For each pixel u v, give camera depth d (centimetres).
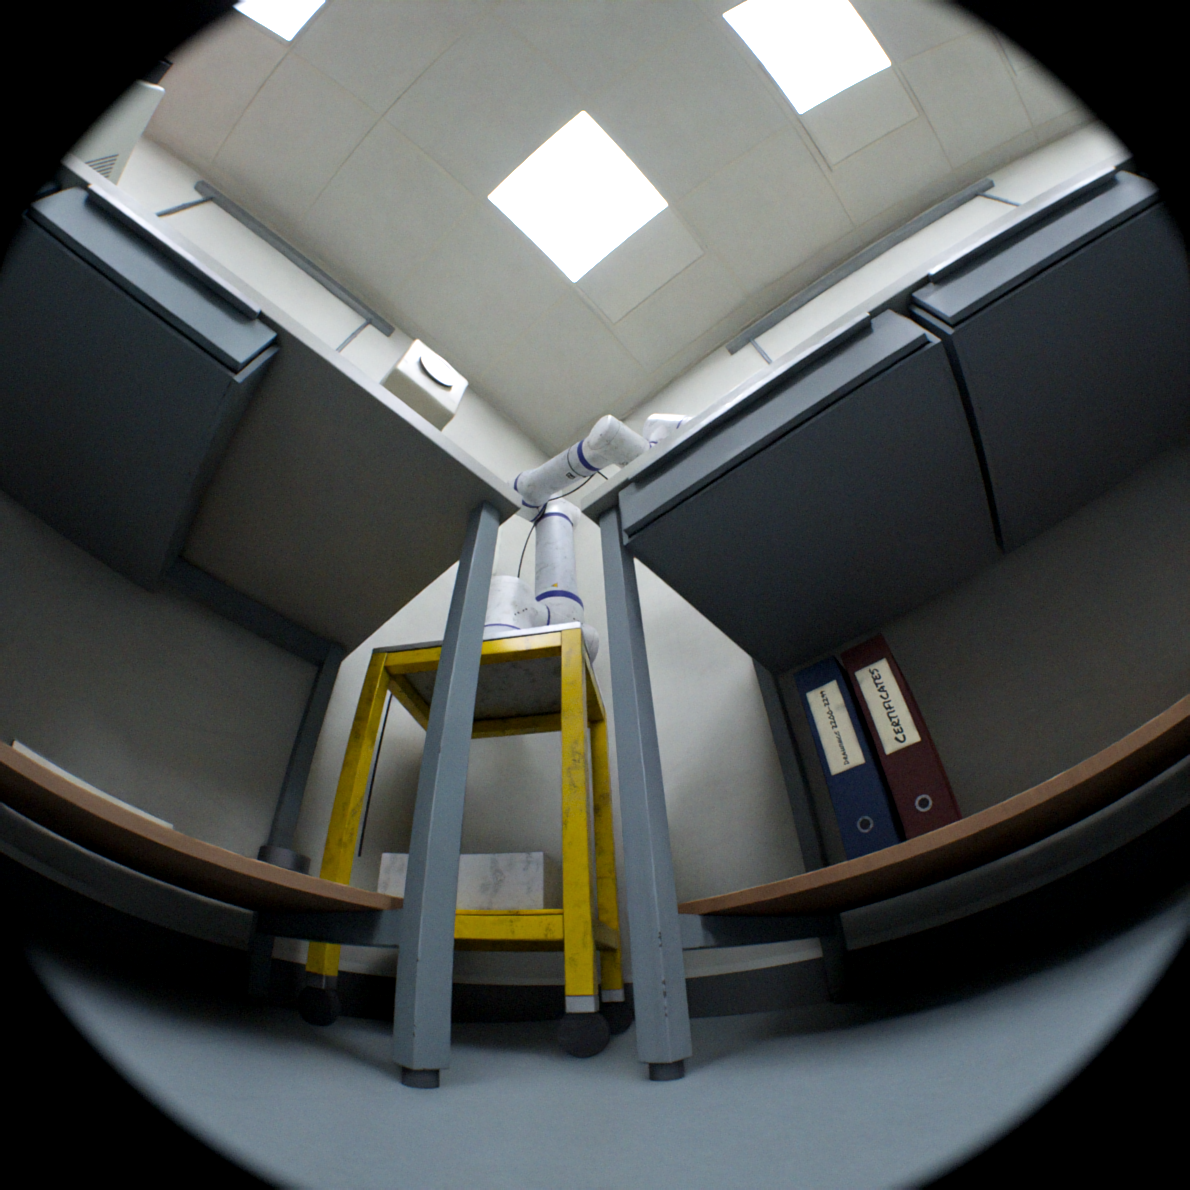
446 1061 32.5
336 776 102.2
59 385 45.9
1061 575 84.0
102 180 36.3
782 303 217.3
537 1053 53.2
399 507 84.2
